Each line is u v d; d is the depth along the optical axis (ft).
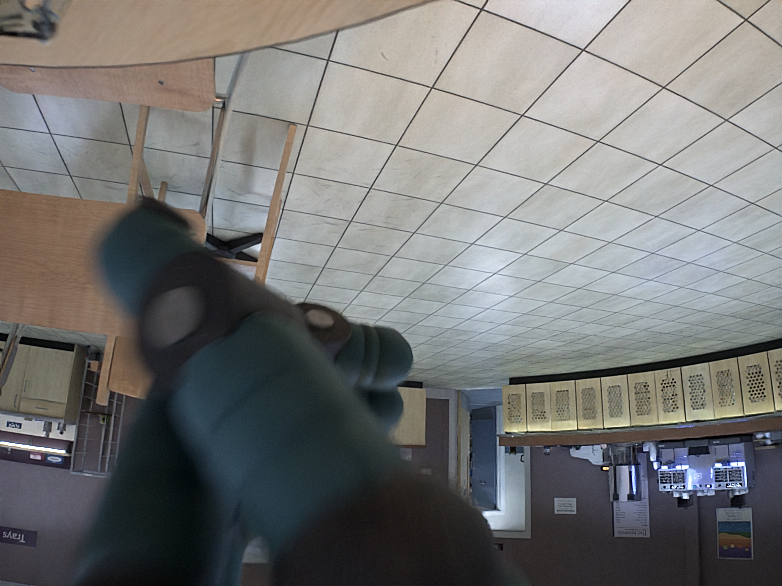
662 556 16.764
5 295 2.037
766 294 9.358
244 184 6.016
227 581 0.228
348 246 7.801
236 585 0.235
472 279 9.075
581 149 5.091
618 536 18.140
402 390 21.006
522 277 8.895
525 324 12.009
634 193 5.885
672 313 10.845
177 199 6.382
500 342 13.939
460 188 6.008
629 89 4.134
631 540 17.781
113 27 0.836
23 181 5.799
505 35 3.670
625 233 6.983
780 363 12.845
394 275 8.994
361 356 0.271
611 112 4.467
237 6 0.813
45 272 2.118
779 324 11.671
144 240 0.168
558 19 3.465
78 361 17.259
